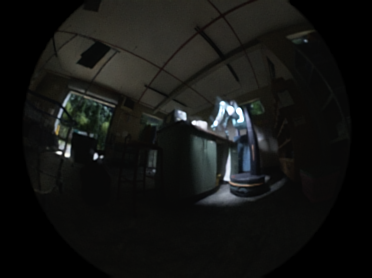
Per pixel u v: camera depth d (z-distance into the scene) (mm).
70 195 264
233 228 355
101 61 1805
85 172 405
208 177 1082
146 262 103
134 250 153
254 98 3082
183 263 129
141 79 3005
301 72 564
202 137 1158
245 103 3455
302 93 625
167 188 881
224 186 1459
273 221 266
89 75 2136
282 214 281
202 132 1180
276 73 1333
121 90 3453
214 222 466
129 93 3726
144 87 3448
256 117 2921
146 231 325
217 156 1899
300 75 580
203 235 333
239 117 1276
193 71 2735
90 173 426
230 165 1638
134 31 1264
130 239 218
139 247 183
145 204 692
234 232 312
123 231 258
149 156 3876
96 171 473
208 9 848
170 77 3011
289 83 808
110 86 3075
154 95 3999
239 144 2839
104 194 480
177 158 883
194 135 1055
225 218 497
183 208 715
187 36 1586
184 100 4368
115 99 3350
